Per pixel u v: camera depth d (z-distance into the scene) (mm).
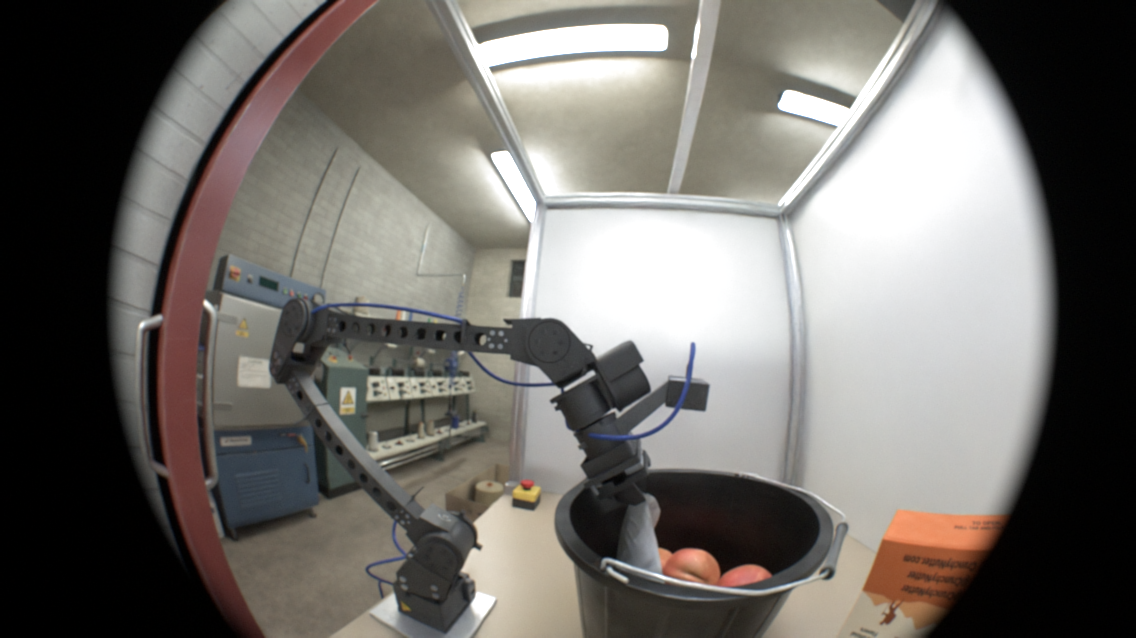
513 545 524
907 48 170
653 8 1060
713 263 949
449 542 275
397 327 338
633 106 1864
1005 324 116
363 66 1278
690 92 544
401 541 1225
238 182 207
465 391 3786
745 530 327
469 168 2694
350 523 1194
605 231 1025
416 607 232
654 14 1099
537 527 623
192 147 133
